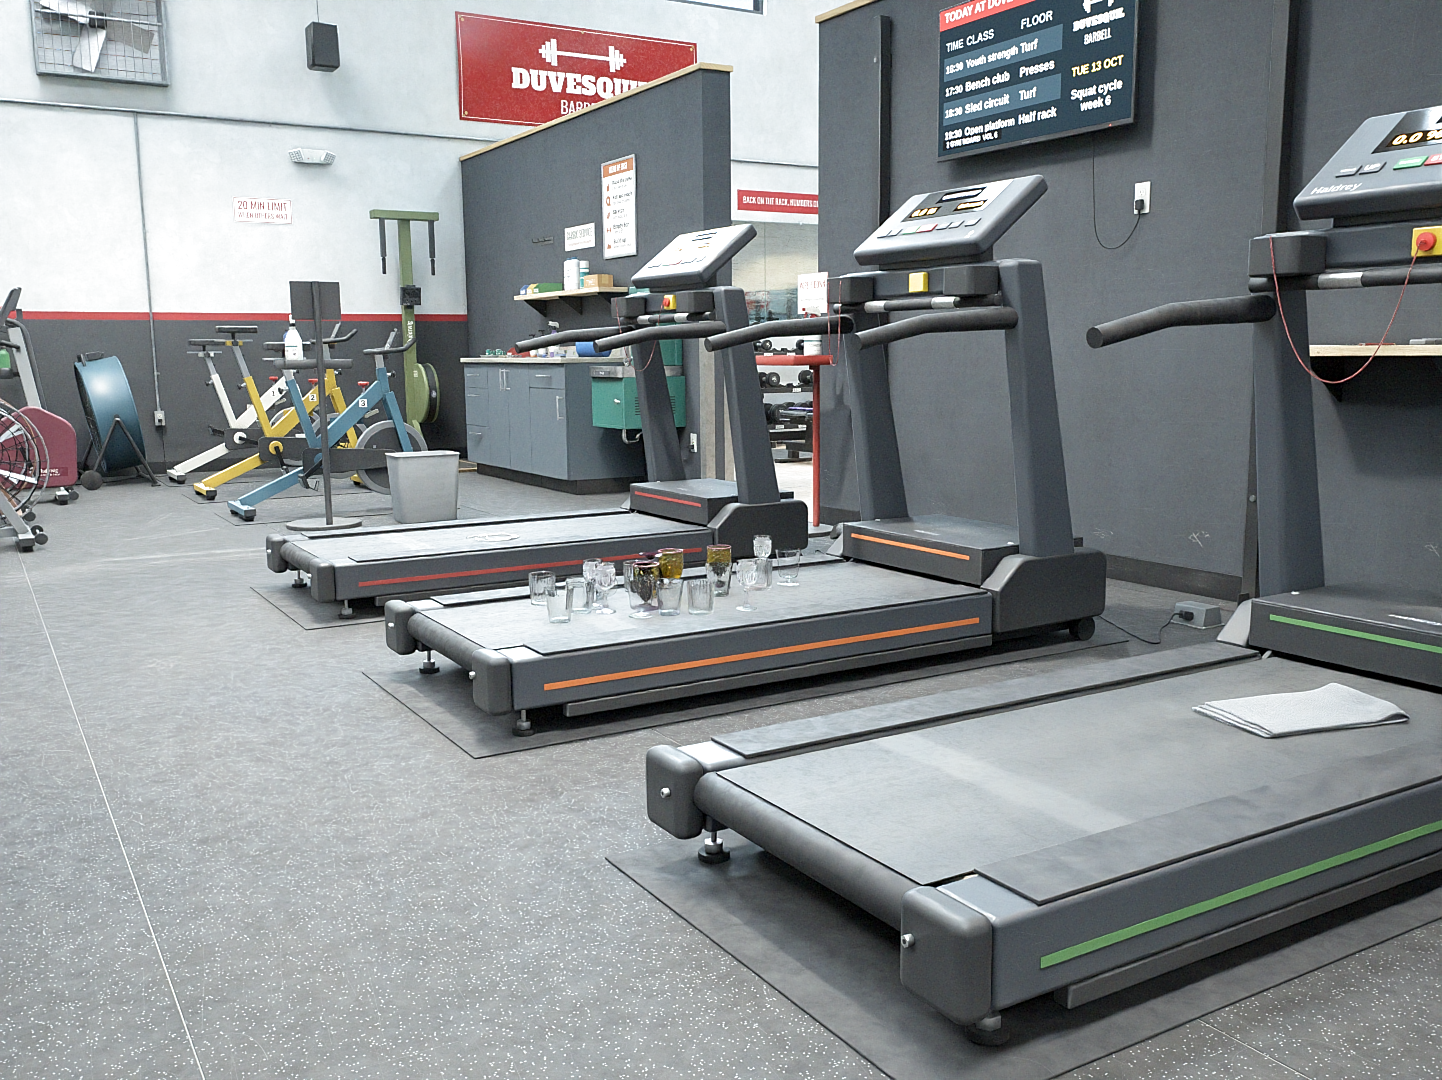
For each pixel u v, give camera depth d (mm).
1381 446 4144
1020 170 5409
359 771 2874
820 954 1971
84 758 2989
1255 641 3057
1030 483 3818
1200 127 4628
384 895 2215
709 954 1986
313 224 10540
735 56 12376
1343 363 4227
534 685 3059
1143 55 4816
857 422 4489
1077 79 4992
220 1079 1659
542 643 3164
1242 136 4483
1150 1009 1800
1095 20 4892
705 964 1953
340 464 7582
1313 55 4231
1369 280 2724
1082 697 2679
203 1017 1814
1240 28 4455
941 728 2470
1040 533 3857
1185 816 1958
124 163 9770
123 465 9362
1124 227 4961
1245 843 1877
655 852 2379
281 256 10442
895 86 6058
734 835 2458
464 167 11052
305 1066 1686
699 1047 1721
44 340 9640
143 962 1981
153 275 9969
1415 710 2562
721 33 12267
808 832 1962
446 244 11137
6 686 3651
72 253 9664
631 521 5528
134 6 9827
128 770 2899
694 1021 1788
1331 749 2320
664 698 3255
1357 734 2408
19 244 9479
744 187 12611
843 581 4046
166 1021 1805
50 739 3141
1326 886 1993
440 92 10945
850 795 2104
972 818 1996
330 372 8731
